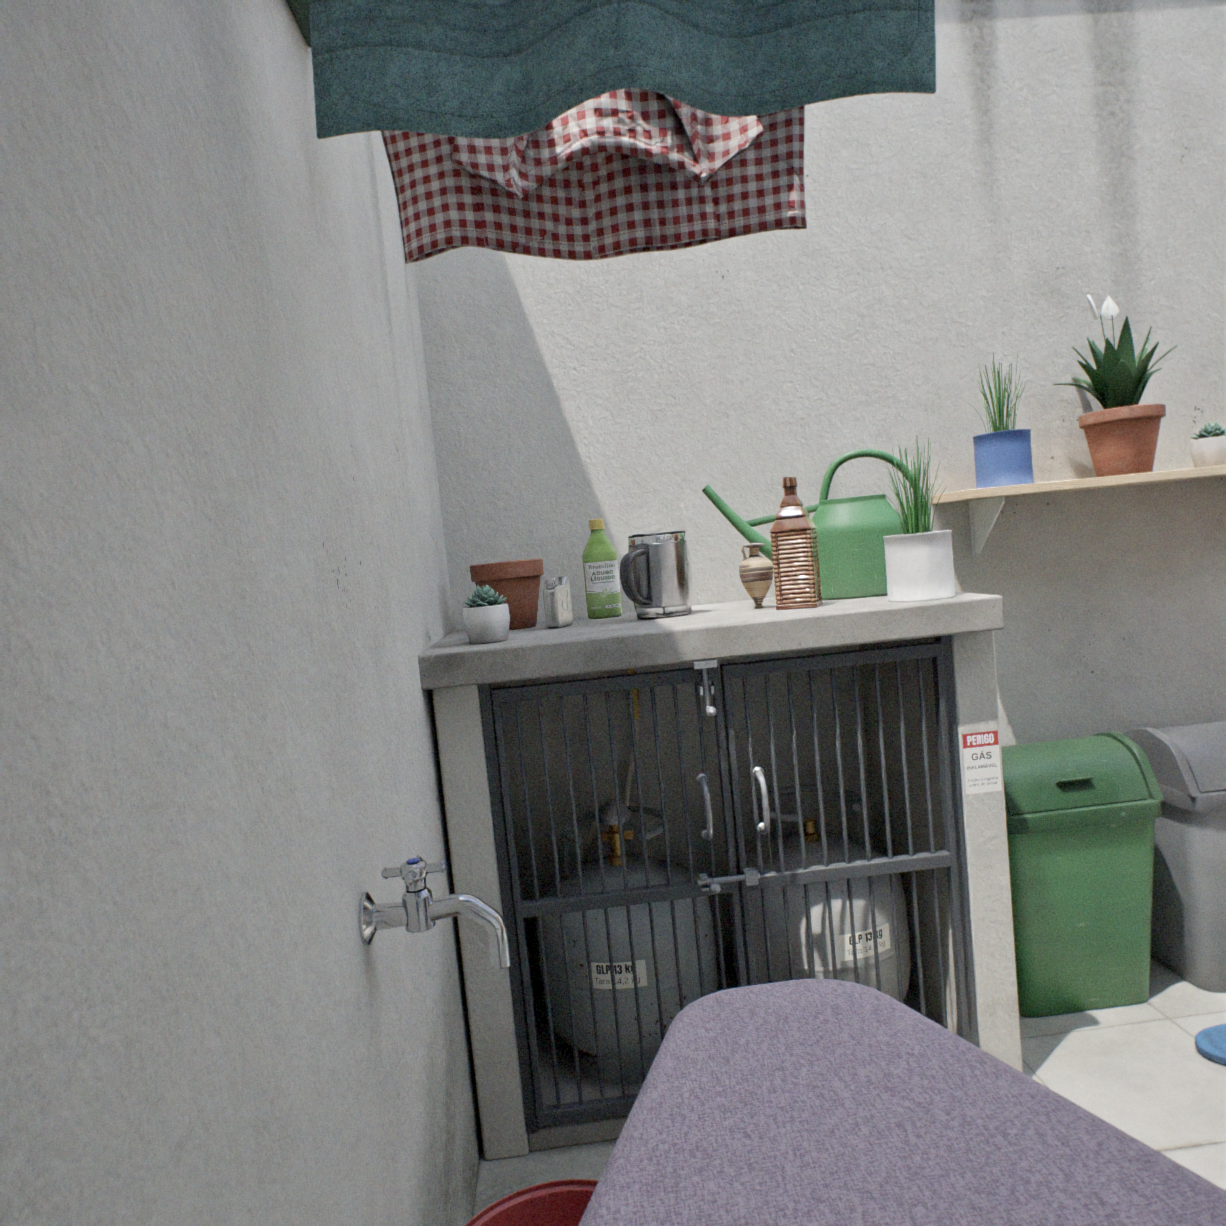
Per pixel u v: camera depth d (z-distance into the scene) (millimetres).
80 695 441
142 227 568
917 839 1816
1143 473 1898
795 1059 332
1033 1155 271
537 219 857
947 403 2041
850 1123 293
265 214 846
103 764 456
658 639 1486
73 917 416
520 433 1980
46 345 442
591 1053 1679
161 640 536
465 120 571
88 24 522
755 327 1999
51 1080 387
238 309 739
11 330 414
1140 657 2113
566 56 548
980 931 1601
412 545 1524
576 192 860
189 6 696
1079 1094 1594
